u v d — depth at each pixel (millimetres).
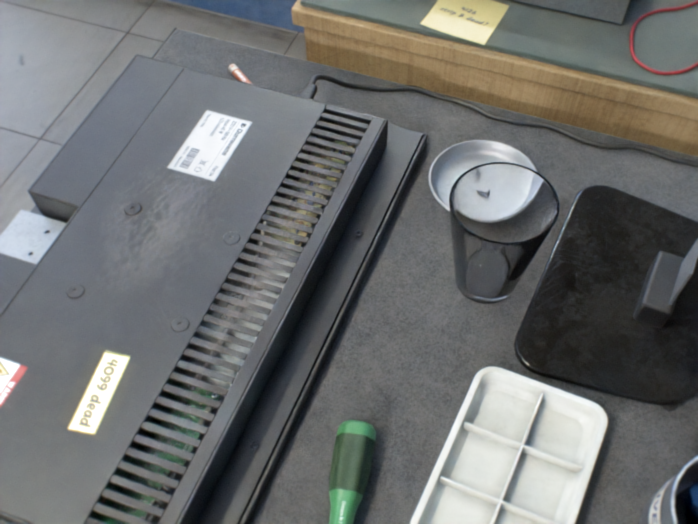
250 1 2130
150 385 686
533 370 756
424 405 746
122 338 710
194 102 868
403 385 757
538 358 760
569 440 725
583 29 946
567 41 935
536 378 762
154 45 2135
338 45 1005
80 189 801
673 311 790
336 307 780
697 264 820
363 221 837
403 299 809
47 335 711
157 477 642
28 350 703
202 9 2216
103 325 717
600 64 914
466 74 974
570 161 910
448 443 703
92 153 827
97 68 2087
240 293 738
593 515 691
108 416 670
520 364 770
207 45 1011
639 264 820
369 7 965
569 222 848
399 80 1021
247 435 708
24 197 1852
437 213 868
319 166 852
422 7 966
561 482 704
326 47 1015
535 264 833
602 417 718
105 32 2162
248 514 674
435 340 783
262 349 706
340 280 797
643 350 766
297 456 718
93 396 680
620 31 945
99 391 682
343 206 795
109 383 686
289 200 797
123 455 652
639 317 774
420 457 718
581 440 725
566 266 818
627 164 908
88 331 714
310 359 749
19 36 2151
